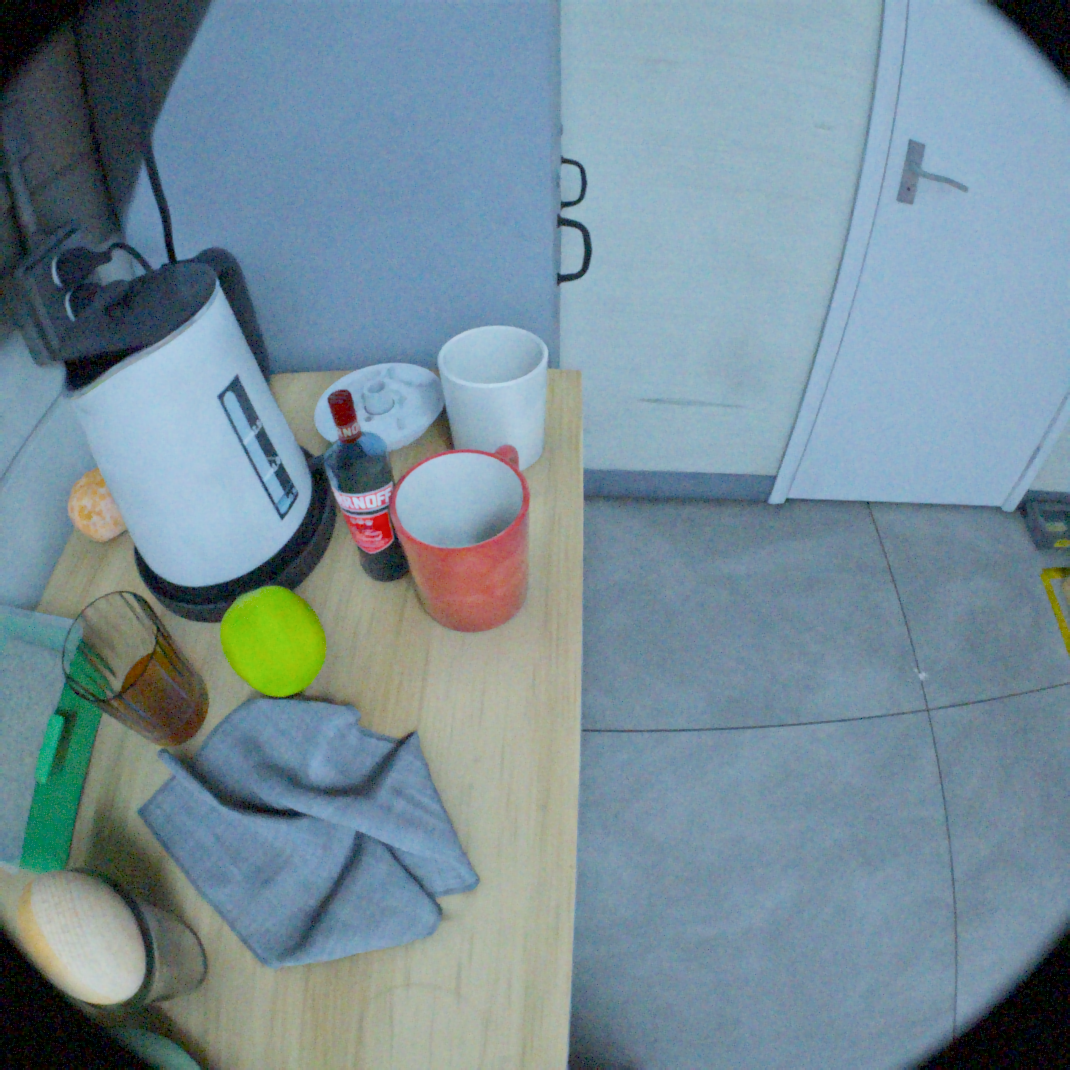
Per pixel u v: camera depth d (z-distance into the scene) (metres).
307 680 0.356
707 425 1.500
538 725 0.366
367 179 0.475
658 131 0.962
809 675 1.322
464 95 0.416
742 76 0.852
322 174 0.468
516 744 0.358
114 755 0.334
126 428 0.300
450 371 0.483
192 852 0.295
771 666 1.345
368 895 0.275
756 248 1.128
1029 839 0.937
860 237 1.057
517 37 0.375
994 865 0.920
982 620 1.377
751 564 1.542
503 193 0.486
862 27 0.717
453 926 0.280
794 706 1.272
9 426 0.381
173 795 0.319
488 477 0.399
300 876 0.293
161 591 0.406
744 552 1.568
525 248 0.527
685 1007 0.837
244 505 0.378
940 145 0.866
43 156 0.342
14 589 0.391
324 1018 0.233
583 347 1.352
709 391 1.420
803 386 1.383
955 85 0.751
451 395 0.453
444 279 0.555
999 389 1.305
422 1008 0.244
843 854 1.023
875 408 1.411
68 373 0.303
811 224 1.068
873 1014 0.747
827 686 1.299
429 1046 0.226
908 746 1.171
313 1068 0.207
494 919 0.284
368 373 0.575
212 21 0.335
